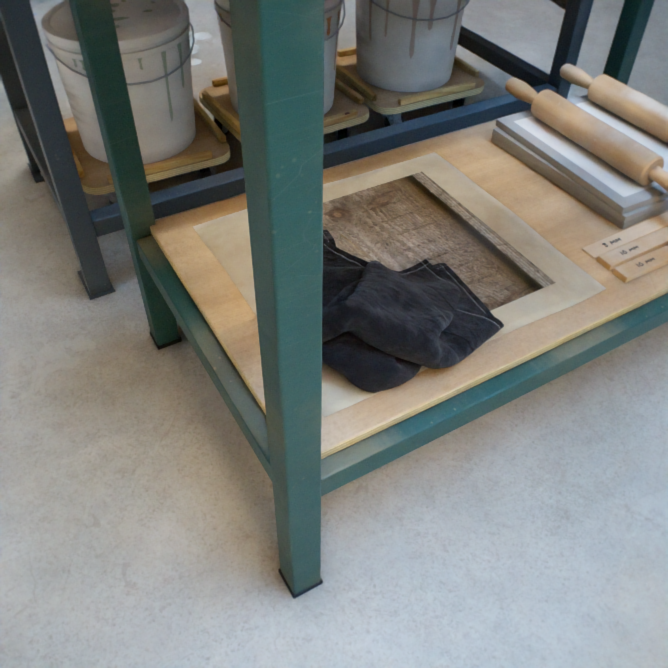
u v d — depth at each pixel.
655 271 0.927
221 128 1.622
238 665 0.789
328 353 0.752
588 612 0.841
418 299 0.789
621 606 0.847
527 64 1.613
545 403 1.079
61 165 1.039
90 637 0.807
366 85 1.642
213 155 1.400
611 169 1.042
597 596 0.856
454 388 0.772
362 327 0.724
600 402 1.082
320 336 0.529
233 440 1.017
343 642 0.811
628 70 1.312
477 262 0.930
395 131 1.366
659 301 0.906
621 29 1.262
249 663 0.791
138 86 1.245
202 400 1.070
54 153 1.021
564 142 1.097
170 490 0.954
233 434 1.025
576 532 0.919
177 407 1.059
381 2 1.479
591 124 1.049
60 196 1.071
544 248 0.957
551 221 1.004
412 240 0.962
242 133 0.414
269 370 0.557
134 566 0.873
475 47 1.715
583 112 1.069
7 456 0.987
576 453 1.012
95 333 1.169
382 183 1.065
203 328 0.853
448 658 0.800
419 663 0.795
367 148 1.345
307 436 0.615
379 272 0.821
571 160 1.058
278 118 0.380
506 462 0.999
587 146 1.059
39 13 2.213
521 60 1.628
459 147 1.150
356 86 1.624
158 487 0.957
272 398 0.581
